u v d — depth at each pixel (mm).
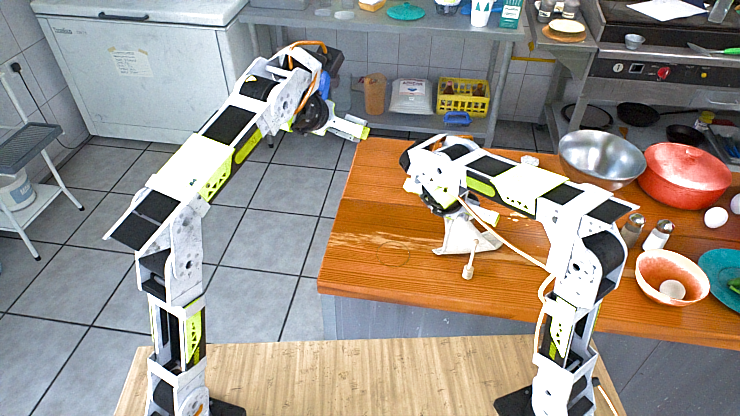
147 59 2516
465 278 975
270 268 2210
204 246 2311
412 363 903
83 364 1845
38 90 2598
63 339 1926
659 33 2039
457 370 893
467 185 690
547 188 604
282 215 2477
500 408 825
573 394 709
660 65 2082
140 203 560
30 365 1841
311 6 2434
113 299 2075
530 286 963
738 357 961
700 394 1070
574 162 1242
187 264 594
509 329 1024
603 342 1001
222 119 624
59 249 2292
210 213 2486
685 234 1076
